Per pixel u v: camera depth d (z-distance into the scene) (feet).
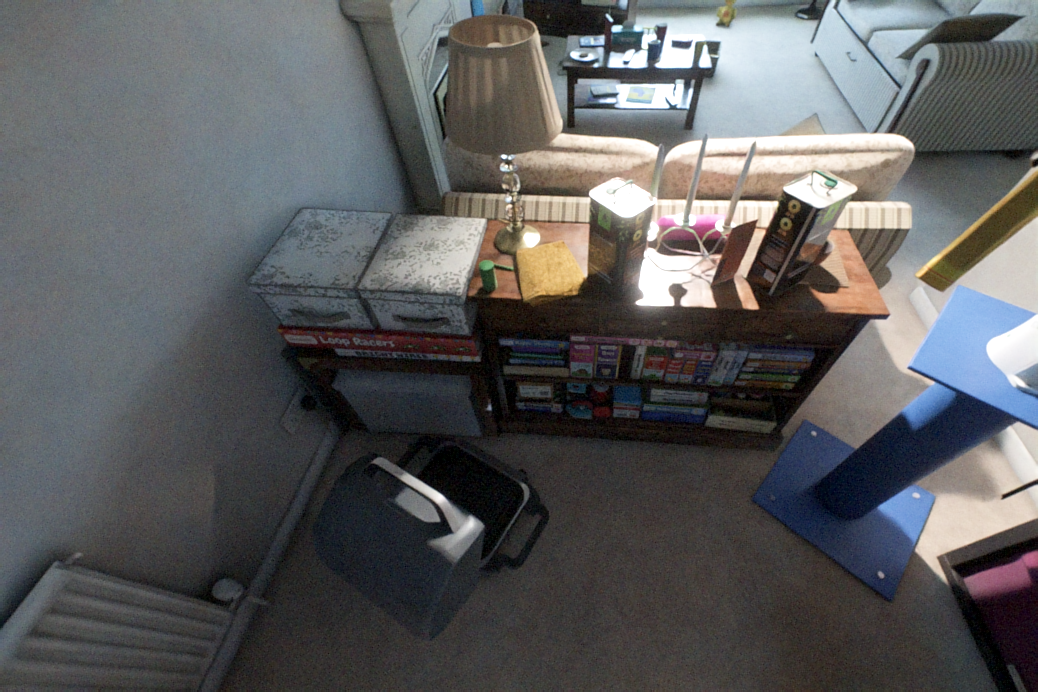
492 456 5.468
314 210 4.789
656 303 3.926
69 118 3.037
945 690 4.417
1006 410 3.109
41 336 2.929
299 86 5.100
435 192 8.097
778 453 5.843
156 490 3.693
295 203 5.062
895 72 9.815
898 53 9.973
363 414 5.701
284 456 5.097
